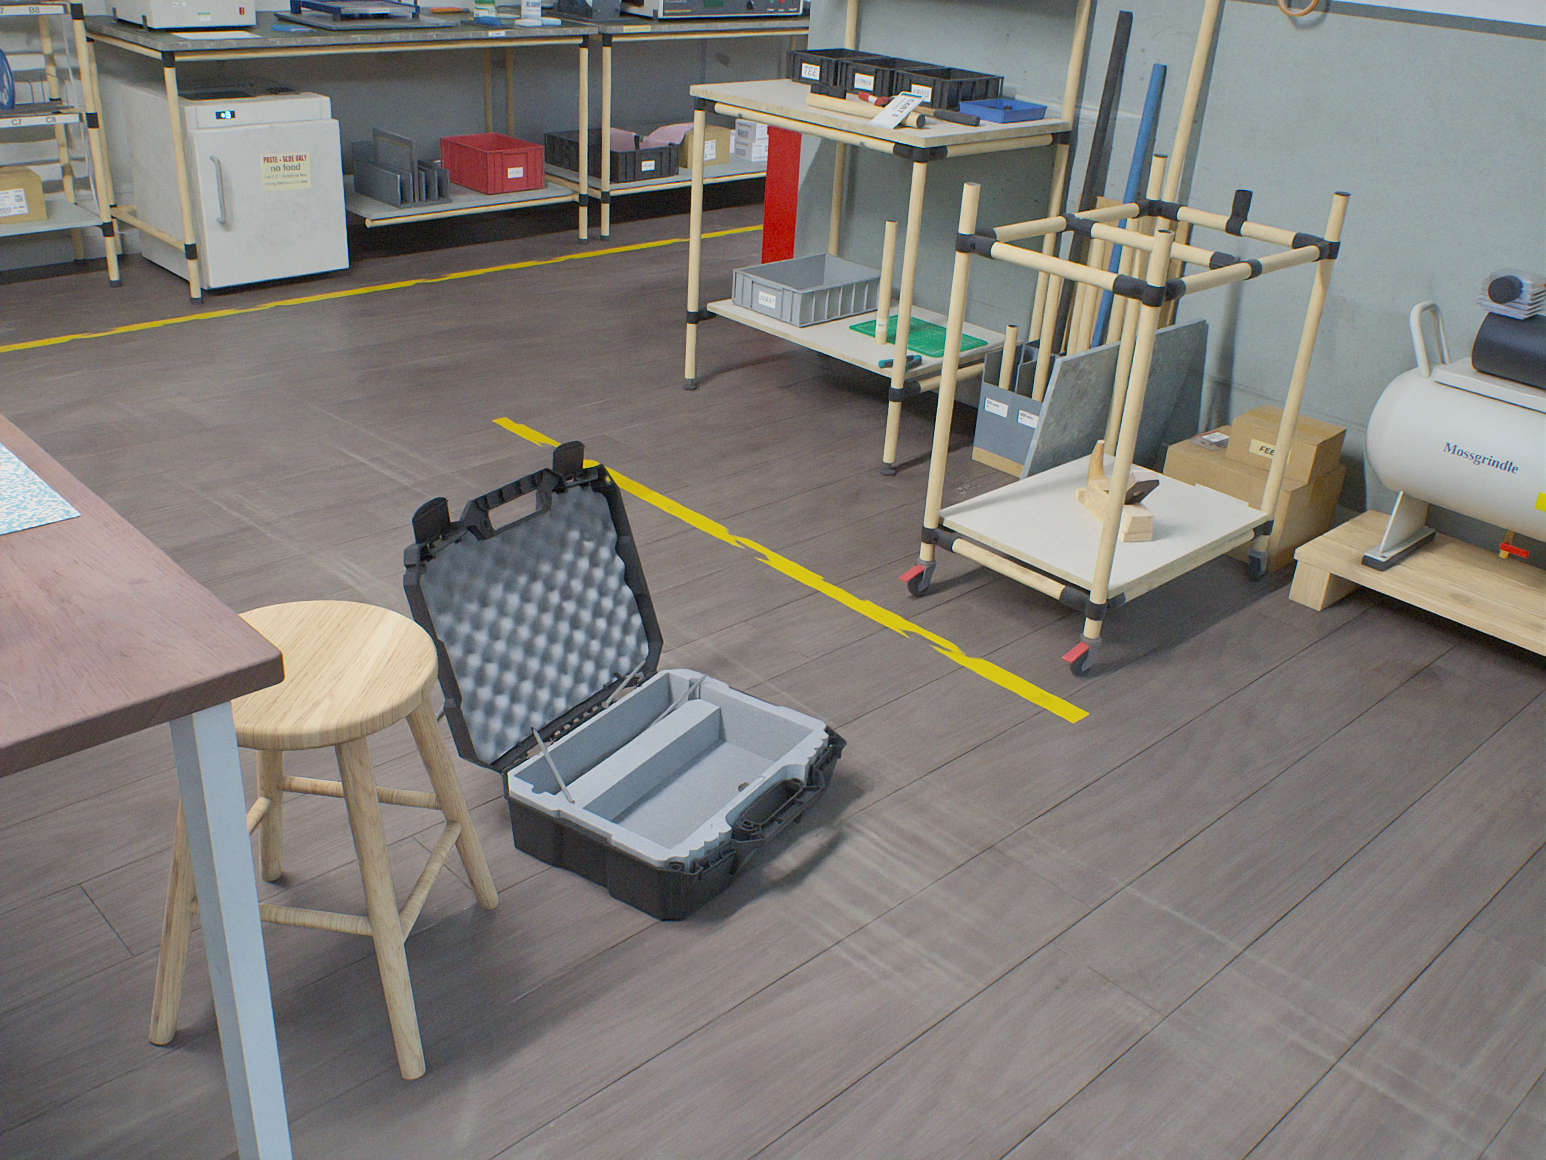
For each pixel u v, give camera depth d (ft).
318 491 10.122
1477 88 8.901
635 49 19.053
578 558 7.258
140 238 15.000
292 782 5.966
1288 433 9.182
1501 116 8.844
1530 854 7.081
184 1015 5.586
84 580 3.672
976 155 11.846
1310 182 9.851
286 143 13.975
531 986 5.852
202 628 3.489
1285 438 9.200
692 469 10.897
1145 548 8.801
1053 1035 5.779
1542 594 8.971
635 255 16.594
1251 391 10.615
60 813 6.672
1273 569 9.850
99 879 6.273
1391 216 9.511
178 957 5.328
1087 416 10.156
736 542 9.780
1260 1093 5.560
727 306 12.188
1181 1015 5.924
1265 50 9.823
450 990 5.802
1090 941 6.308
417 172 15.323
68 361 12.238
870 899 6.478
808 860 6.706
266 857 6.234
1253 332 10.473
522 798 6.465
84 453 10.480
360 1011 5.666
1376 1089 5.612
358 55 16.410
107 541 3.879
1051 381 9.613
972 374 11.285
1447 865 6.961
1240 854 6.945
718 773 7.203
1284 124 9.871
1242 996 6.047
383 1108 5.238
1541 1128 5.474
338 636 5.402
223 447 10.737
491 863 6.544
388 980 5.243
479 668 6.647
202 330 13.203
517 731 6.831
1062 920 6.426
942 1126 5.323
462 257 16.061
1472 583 9.054
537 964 5.969
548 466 10.781
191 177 13.631
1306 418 10.029
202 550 9.190
